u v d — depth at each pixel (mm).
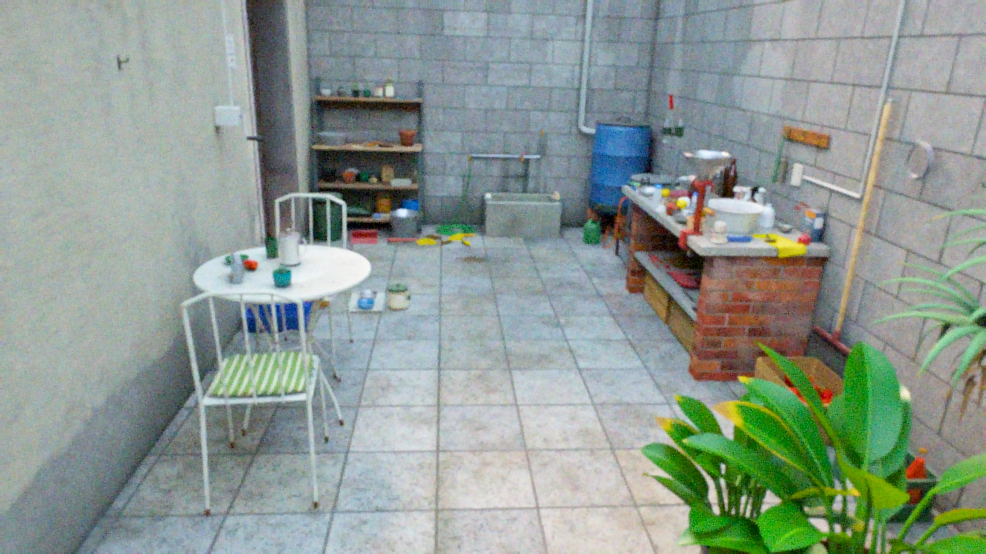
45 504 2117
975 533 1715
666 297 4399
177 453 2862
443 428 3124
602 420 3242
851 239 3251
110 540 2354
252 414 3183
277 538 2392
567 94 6420
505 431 3119
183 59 3206
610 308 4683
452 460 2885
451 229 6583
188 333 2257
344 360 3763
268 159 5597
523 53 6263
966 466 1736
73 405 2273
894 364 2934
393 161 6507
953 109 2608
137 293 2743
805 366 3512
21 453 1993
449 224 6761
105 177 2475
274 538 2392
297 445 2951
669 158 5880
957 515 1624
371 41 6126
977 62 2492
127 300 2656
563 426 3180
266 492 2635
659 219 4024
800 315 3585
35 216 2052
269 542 2372
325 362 3731
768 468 2034
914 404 2808
